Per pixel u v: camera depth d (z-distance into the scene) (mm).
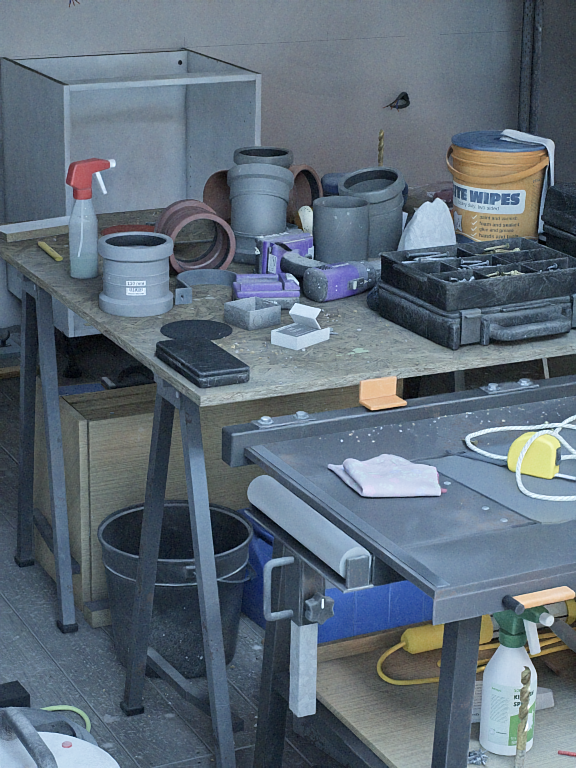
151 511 3205
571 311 3148
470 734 2485
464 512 2342
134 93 5602
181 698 3473
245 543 3517
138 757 3265
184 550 3735
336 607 3626
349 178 3668
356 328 3171
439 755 2248
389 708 2552
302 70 5899
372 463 2464
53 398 3673
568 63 6092
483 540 2256
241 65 5798
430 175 6232
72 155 5571
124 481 3761
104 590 3816
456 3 6080
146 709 3435
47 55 5503
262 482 2294
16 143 5397
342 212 3477
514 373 5427
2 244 3697
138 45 5624
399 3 5984
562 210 3281
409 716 2530
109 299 3228
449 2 6067
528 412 2718
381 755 2437
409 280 3148
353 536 2285
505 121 6303
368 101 6040
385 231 3626
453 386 4090
